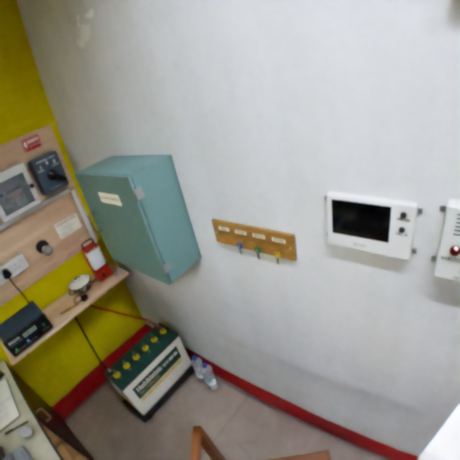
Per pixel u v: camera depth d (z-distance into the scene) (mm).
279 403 1643
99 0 875
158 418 1786
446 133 508
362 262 803
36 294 1632
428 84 484
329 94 626
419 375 861
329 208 758
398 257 696
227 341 1596
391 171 626
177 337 1873
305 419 1558
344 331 988
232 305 1358
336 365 1115
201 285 1438
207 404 1825
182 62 824
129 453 1584
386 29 477
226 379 1941
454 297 661
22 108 1394
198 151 982
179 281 1564
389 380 966
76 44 1082
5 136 1355
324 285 940
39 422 1112
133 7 811
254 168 876
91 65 1093
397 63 501
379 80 541
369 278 813
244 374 1707
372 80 550
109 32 933
